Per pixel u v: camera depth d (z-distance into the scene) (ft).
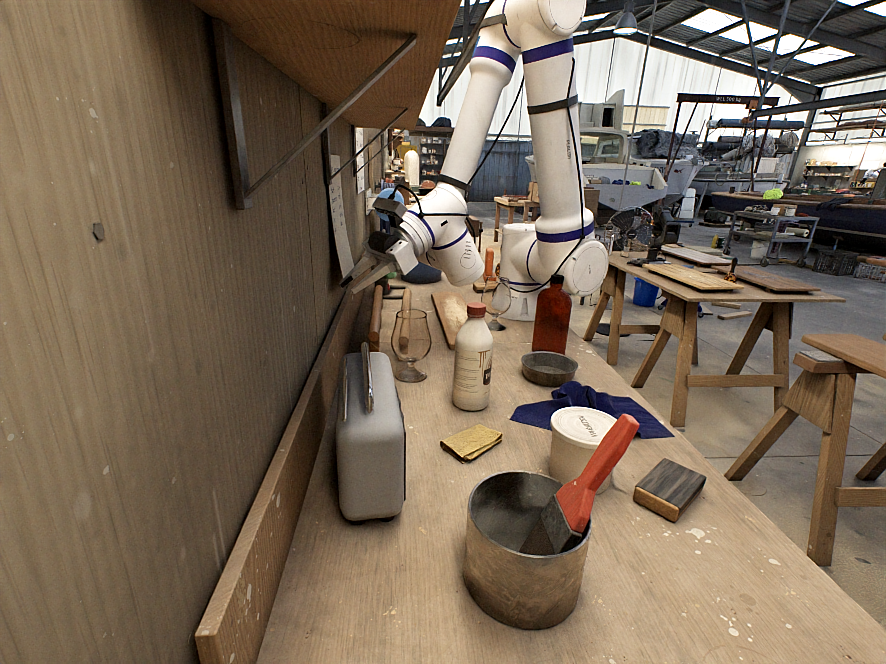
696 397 9.411
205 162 1.224
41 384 0.672
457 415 2.907
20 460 0.637
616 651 1.524
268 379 1.794
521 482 1.885
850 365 5.287
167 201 1.026
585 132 42.556
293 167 2.213
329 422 2.778
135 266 0.903
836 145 55.252
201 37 1.208
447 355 3.820
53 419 0.695
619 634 1.579
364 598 1.671
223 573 1.292
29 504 0.653
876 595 5.125
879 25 41.897
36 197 0.664
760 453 6.503
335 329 3.182
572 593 1.585
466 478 2.325
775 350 8.409
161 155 1.003
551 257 4.103
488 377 2.919
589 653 1.514
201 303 1.196
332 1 1.058
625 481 2.350
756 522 2.113
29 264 0.651
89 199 0.774
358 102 2.817
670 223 9.214
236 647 1.272
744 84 57.582
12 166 0.625
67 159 0.725
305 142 1.357
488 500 1.870
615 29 30.391
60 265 0.709
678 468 2.321
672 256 11.074
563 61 3.372
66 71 0.726
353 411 1.921
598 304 11.567
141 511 0.927
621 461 2.510
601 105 40.339
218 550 1.315
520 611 1.549
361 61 1.669
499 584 1.545
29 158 0.653
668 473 2.280
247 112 1.559
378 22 1.199
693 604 1.700
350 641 1.522
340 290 3.894
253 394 1.614
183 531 1.104
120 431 0.857
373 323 3.870
